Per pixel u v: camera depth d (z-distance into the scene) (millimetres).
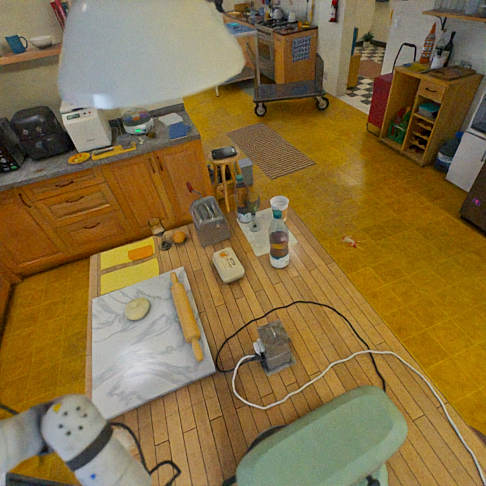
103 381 970
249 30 5043
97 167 2212
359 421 537
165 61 339
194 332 1005
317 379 924
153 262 1359
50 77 2222
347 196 2989
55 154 2309
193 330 1011
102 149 2190
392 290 2156
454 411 826
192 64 351
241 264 1297
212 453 815
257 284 1211
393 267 2302
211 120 4732
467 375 1703
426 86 2835
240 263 1252
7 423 408
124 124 2448
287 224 1452
